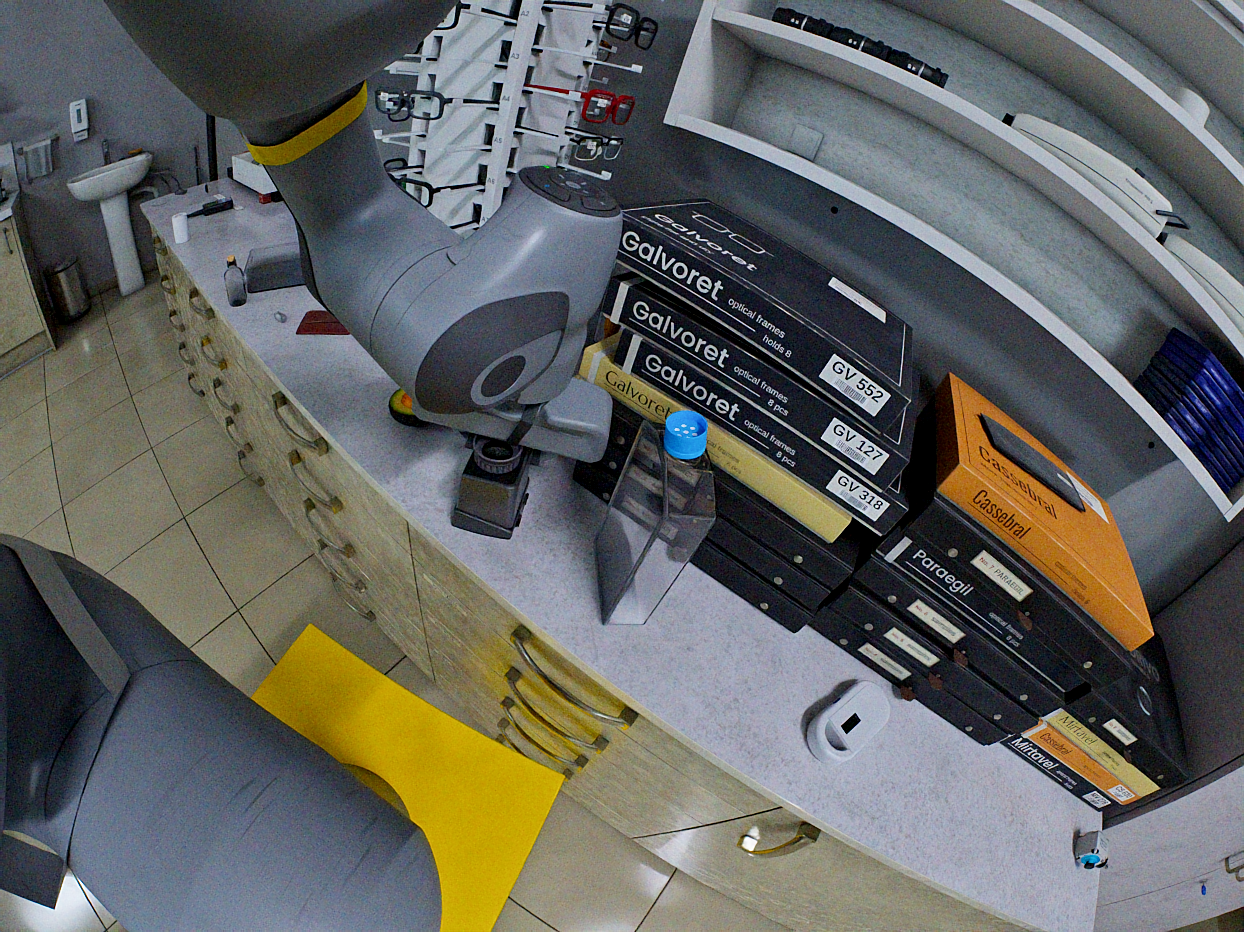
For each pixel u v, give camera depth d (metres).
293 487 0.957
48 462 1.034
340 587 1.246
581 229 0.251
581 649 0.473
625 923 0.844
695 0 0.539
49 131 0.871
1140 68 0.235
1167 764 0.312
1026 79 0.360
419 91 0.409
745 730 0.452
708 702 0.466
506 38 0.423
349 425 0.587
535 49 0.438
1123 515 0.556
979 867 0.363
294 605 1.157
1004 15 0.261
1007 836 0.393
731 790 0.507
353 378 0.650
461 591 0.617
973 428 0.443
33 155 0.841
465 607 0.640
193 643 0.958
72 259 1.364
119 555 0.998
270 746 0.113
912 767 0.453
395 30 0.077
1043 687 0.399
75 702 0.074
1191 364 0.314
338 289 0.242
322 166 0.181
